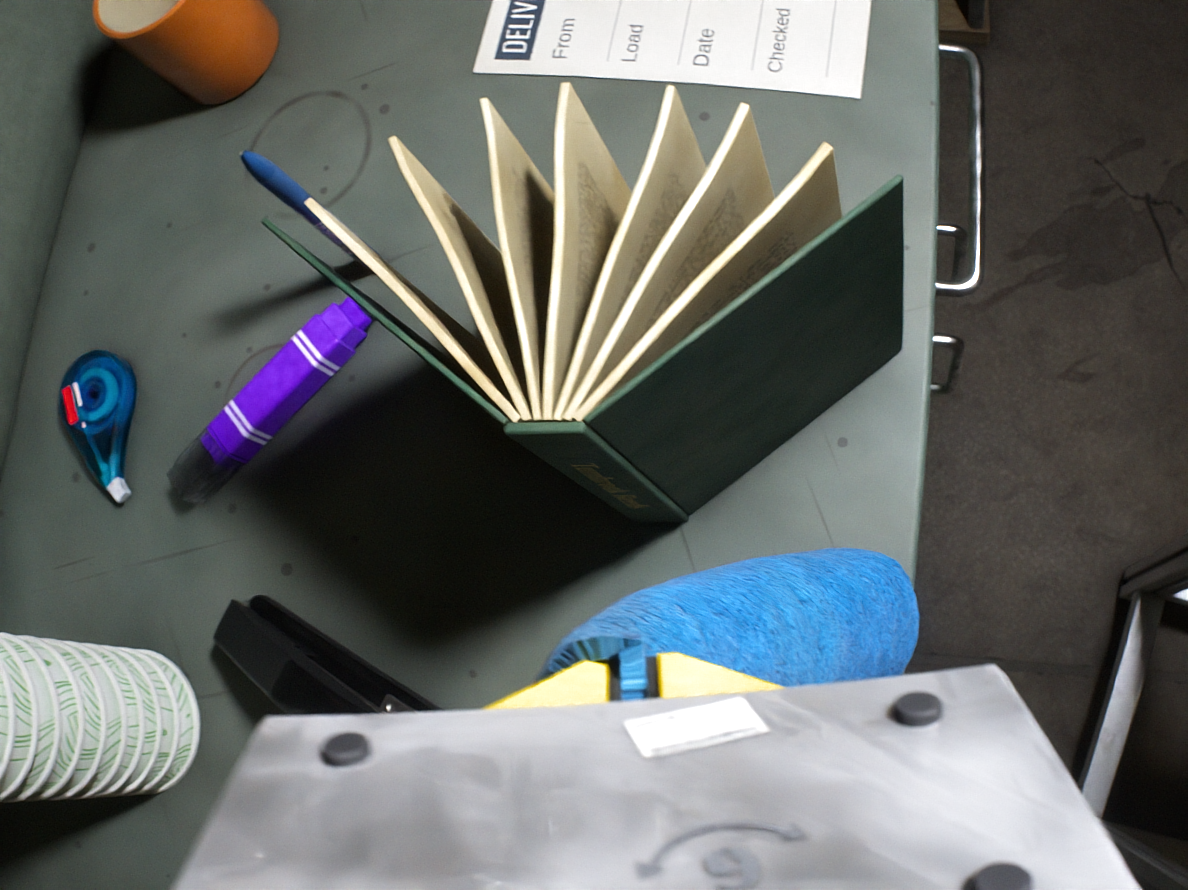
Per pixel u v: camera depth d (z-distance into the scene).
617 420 0.362
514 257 0.376
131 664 0.543
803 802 0.114
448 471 0.559
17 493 0.634
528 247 0.400
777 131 0.550
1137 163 1.425
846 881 0.100
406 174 0.388
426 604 0.548
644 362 0.358
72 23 0.654
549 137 0.583
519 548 0.541
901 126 0.533
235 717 0.564
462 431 0.562
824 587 0.289
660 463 0.428
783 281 0.349
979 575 1.383
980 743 0.120
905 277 0.518
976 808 0.109
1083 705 1.310
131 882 0.562
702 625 0.221
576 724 0.136
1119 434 1.365
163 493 0.603
